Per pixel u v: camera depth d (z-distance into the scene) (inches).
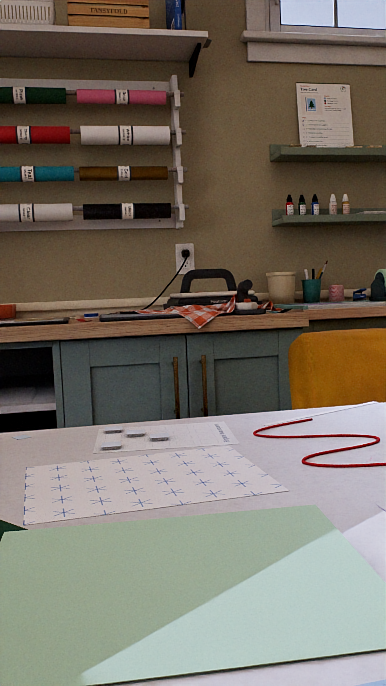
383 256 94.97
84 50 81.31
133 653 6.91
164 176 83.98
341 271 93.86
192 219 88.89
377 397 38.44
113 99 81.92
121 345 61.33
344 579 8.39
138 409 62.49
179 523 10.47
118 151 86.14
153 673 6.55
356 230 93.78
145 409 62.62
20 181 81.13
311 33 88.25
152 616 7.65
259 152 89.95
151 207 83.72
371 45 91.07
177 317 61.65
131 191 86.93
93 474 14.16
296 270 92.49
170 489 12.84
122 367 61.83
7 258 84.50
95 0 76.45
